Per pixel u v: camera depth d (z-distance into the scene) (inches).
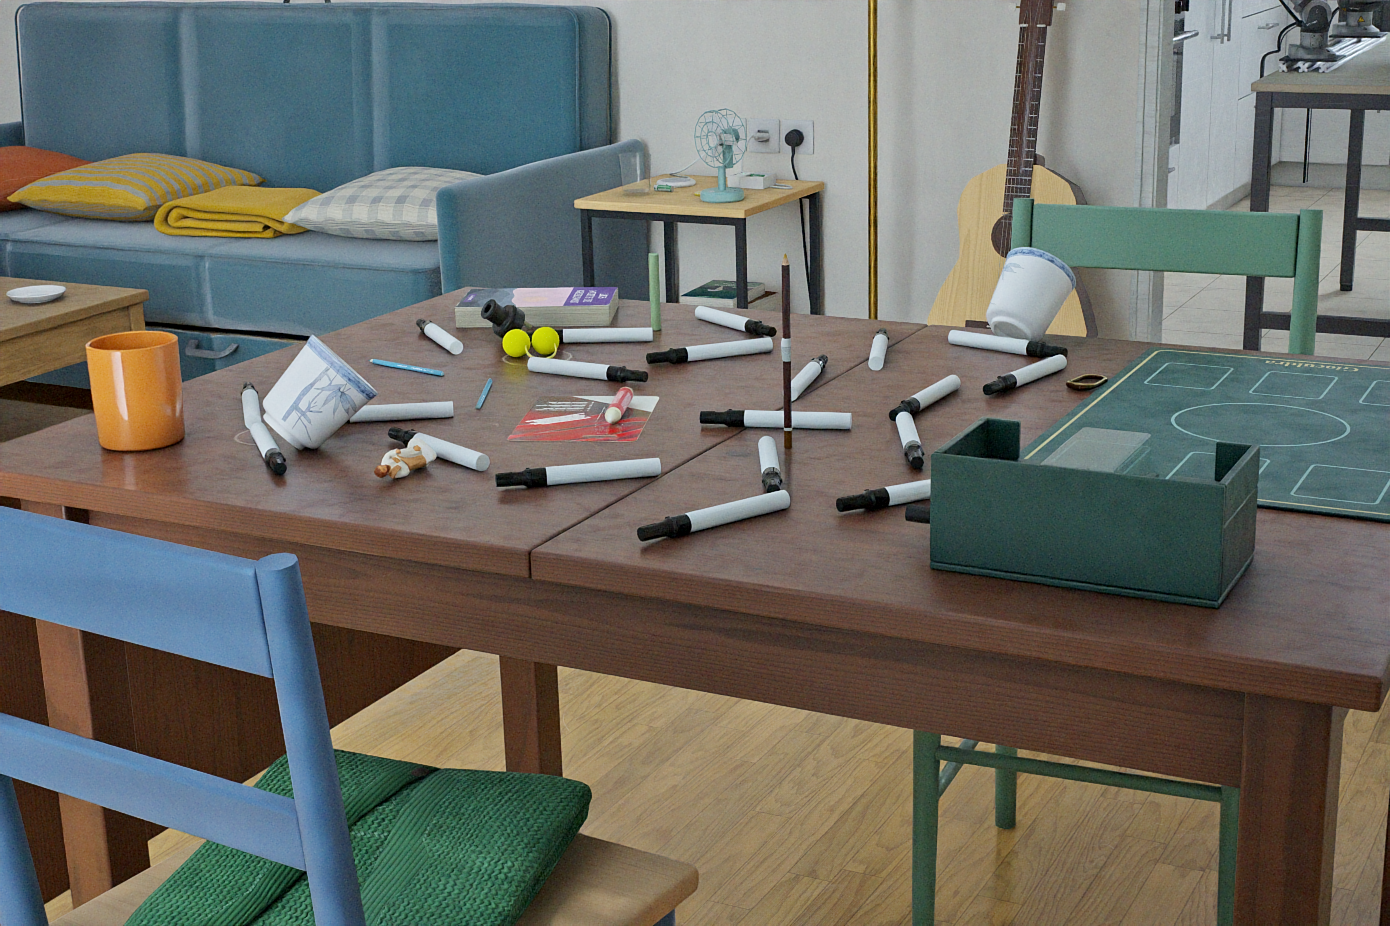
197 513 65.48
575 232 184.61
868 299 179.95
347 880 49.93
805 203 190.15
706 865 101.23
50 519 51.44
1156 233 93.30
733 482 65.68
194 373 183.30
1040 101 176.89
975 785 109.24
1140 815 105.27
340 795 49.42
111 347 72.62
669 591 57.59
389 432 71.44
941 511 56.33
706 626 59.60
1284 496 62.27
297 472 68.17
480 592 63.26
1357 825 103.52
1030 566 55.50
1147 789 84.71
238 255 177.39
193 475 68.16
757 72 188.87
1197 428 70.02
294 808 49.98
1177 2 237.88
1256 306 181.81
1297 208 287.29
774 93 188.63
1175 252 93.10
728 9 188.55
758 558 58.31
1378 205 287.90
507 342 83.25
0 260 190.79
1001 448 59.51
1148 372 77.92
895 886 98.61
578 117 188.63
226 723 86.32
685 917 96.23
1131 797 107.33
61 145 219.06
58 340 158.24
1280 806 51.55
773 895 98.07
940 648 56.12
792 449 69.26
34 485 68.71
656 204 176.89
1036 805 106.71
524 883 59.87
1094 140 175.56
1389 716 116.55
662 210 176.61
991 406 74.09
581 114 189.22
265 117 205.34
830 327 87.69
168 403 71.30
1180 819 104.70
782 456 68.46
